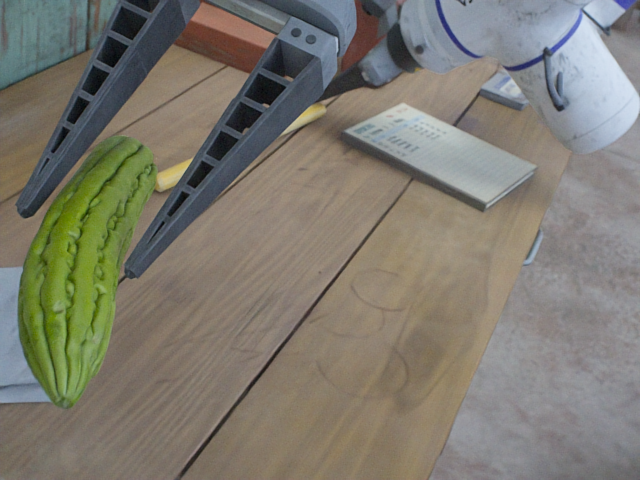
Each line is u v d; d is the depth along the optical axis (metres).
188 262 0.839
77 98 0.367
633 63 3.972
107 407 0.669
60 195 0.360
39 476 0.606
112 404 0.672
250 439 0.669
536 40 0.919
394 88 1.279
